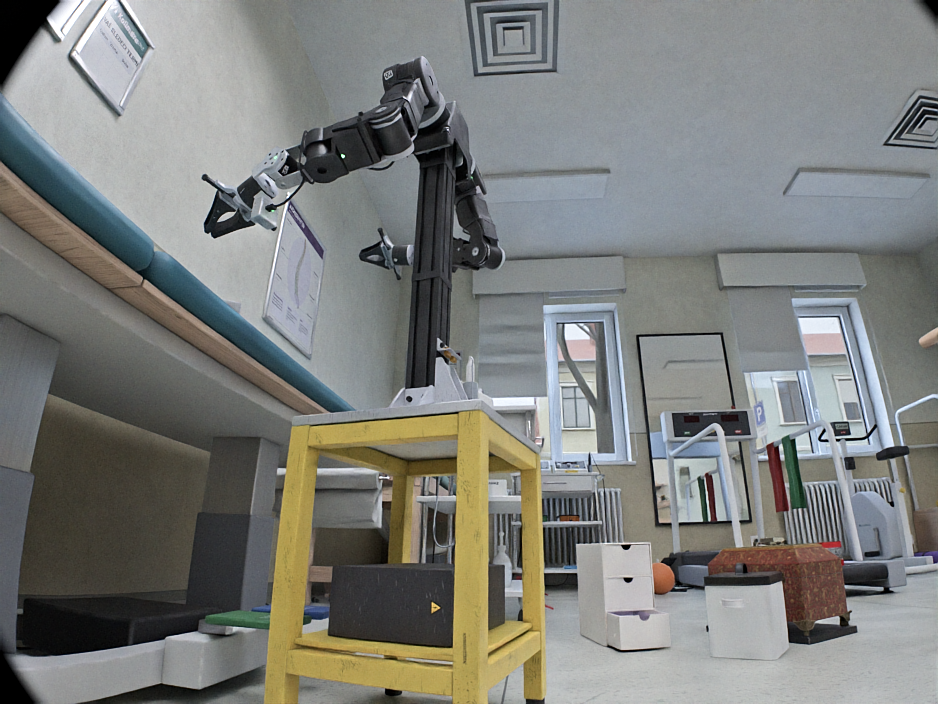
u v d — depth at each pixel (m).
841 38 2.541
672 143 3.440
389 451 0.953
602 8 2.512
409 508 1.027
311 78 2.838
